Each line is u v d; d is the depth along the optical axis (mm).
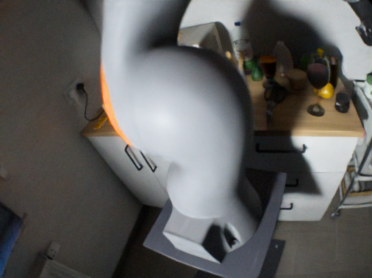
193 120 227
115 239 1311
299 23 767
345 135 558
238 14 855
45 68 824
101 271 1143
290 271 972
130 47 241
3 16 512
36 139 813
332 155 659
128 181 1336
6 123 652
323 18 685
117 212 1352
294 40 844
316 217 1010
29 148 776
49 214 857
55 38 844
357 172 748
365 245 819
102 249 1184
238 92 240
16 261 607
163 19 239
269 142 728
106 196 1263
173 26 273
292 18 764
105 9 215
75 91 981
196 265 461
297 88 770
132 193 1469
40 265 660
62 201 946
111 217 1294
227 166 278
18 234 635
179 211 422
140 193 1419
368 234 856
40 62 790
